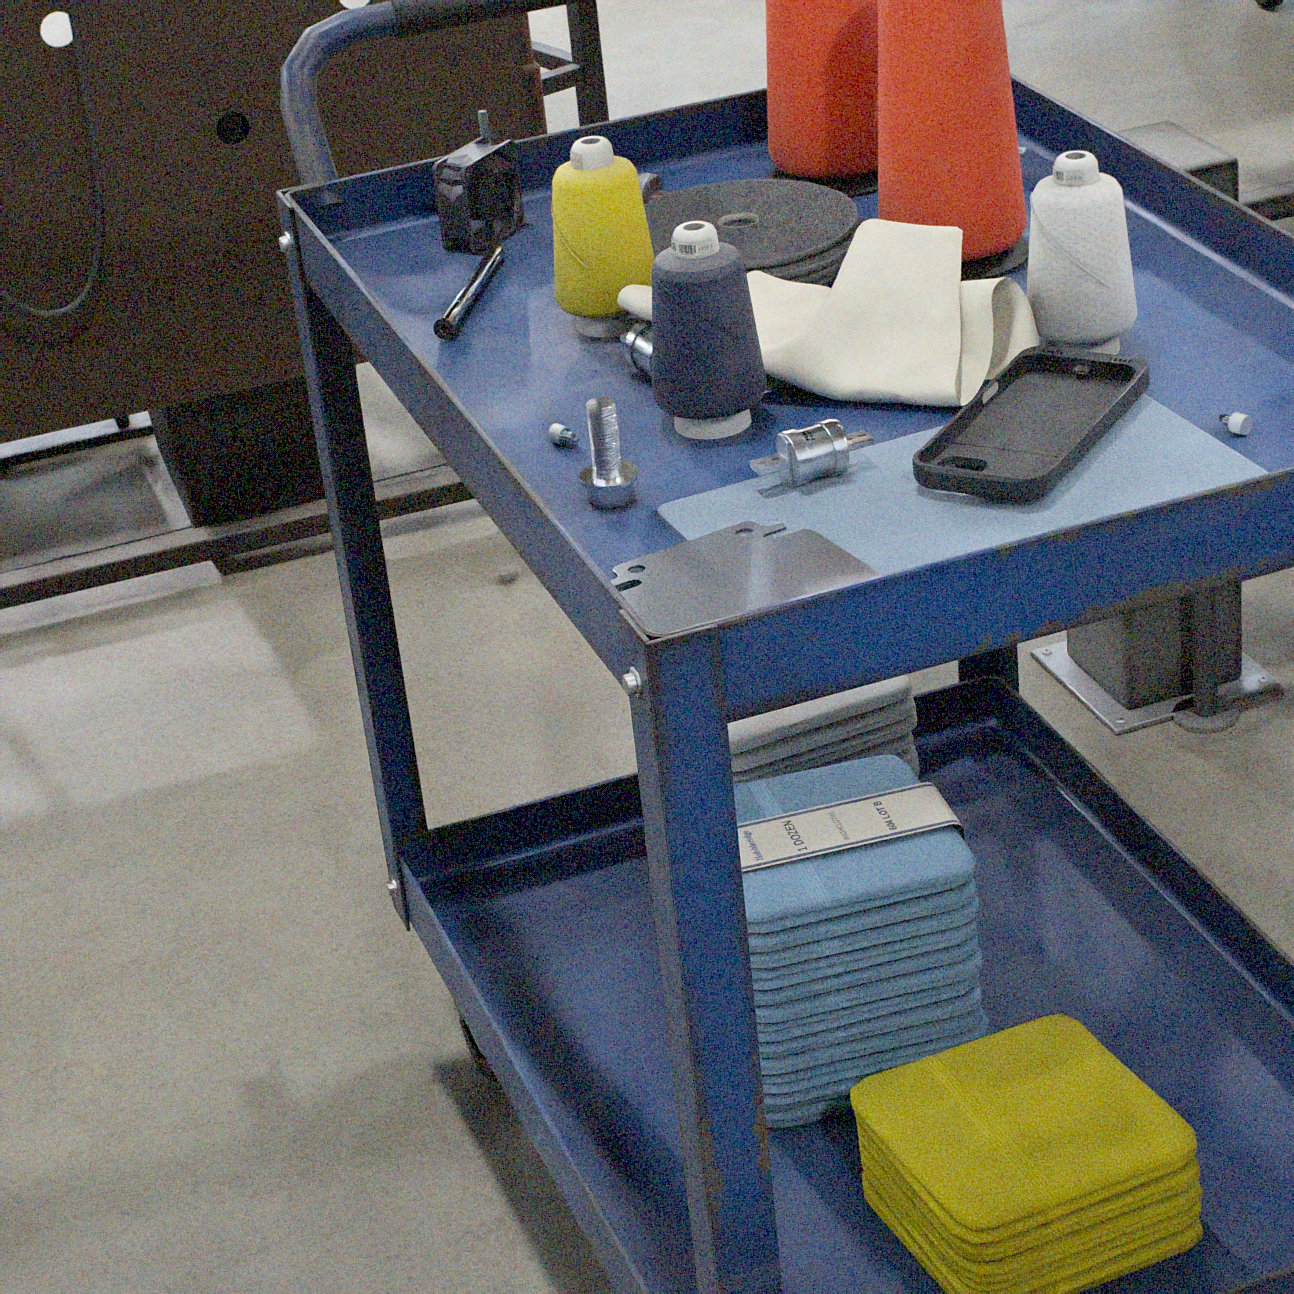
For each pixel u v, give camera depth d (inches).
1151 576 55.16
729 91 169.07
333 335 77.54
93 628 116.67
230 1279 80.70
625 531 59.35
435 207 76.85
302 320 76.21
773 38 74.31
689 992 55.31
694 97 168.72
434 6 77.30
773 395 64.59
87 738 108.75
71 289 112.22
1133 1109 68.01
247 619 116.00
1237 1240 68.17
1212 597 99.46
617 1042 77.62
